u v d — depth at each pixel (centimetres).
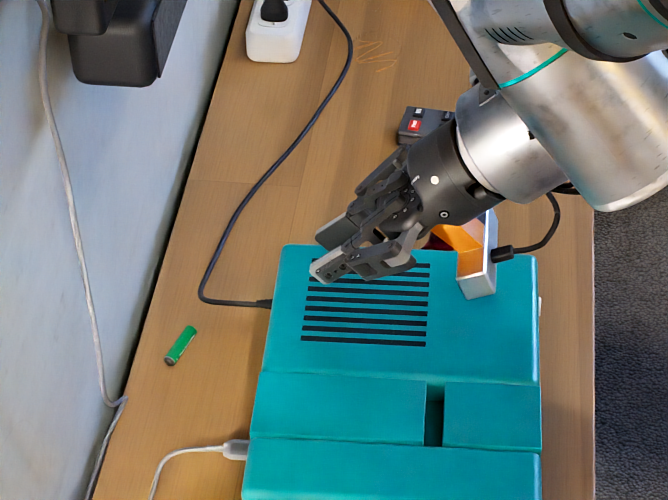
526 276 133.5
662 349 210.3
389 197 120.1
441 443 123.6
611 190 100.5
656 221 229.9
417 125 155.4
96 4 89.8
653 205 232.6
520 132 110.6
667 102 98.7
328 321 129.8
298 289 132.8
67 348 119.3
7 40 99.7
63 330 117.8
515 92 99.4
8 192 102.1
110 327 132.6
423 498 115.8
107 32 107.2
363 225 120.8
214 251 145.2
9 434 106.0
